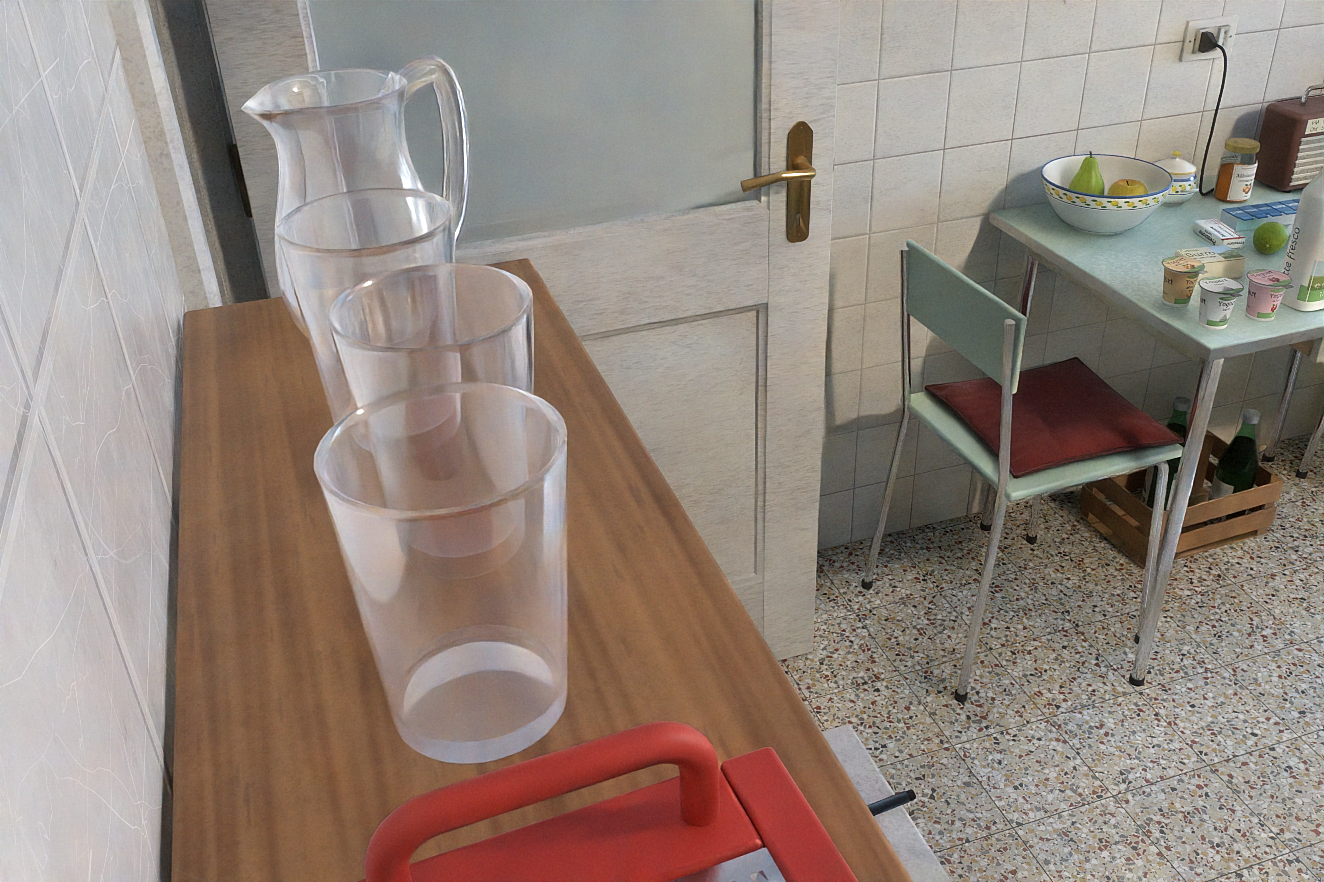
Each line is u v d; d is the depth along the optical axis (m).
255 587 0.451
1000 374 1.990
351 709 0.394
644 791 0.282
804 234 1.930
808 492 2.204
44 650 0.272
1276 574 2.594
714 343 1.985
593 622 0.428
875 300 2.428
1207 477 2.851
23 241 0.332
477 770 0.370
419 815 0.240
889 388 2.551
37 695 0.260
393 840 0.240
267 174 1.616
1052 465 2.113
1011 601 2.542
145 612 0.400
